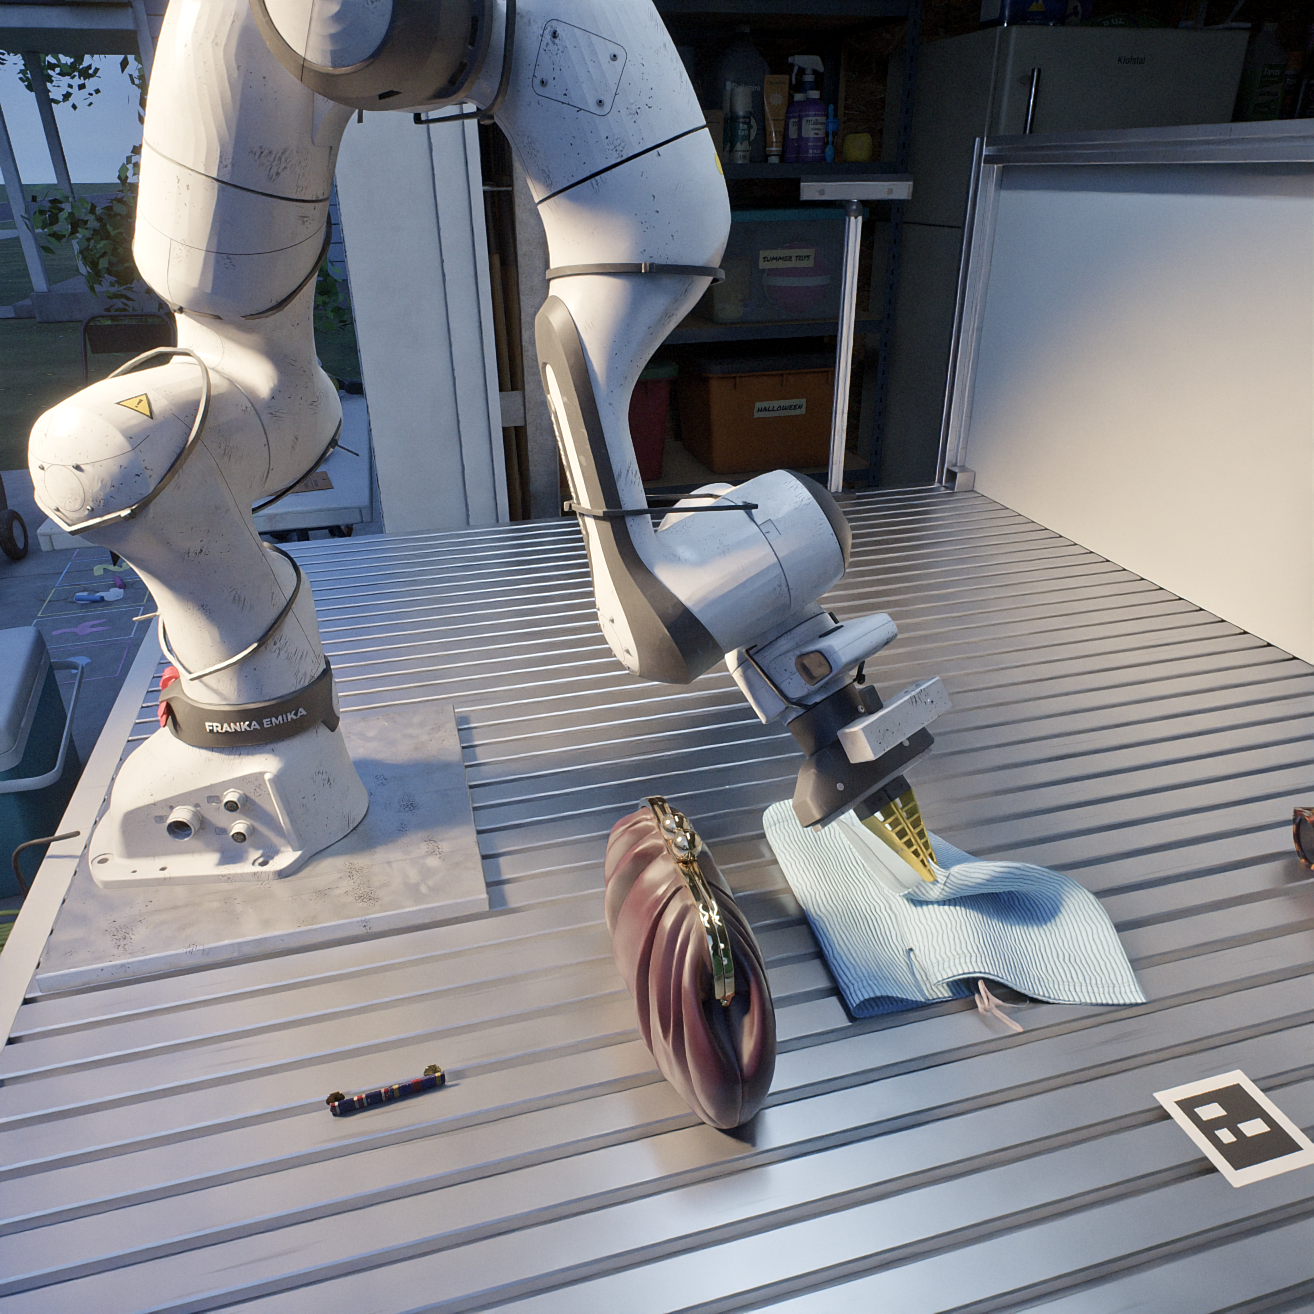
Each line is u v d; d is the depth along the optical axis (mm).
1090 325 1423
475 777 951
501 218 1720
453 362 1568
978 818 882
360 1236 543
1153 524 1354
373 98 512
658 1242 538
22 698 2044
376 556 1503
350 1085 633
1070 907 749
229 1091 630
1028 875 738
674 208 552
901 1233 541
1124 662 1153
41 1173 579
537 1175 574
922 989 695
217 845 801
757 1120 606
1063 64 2390
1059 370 1501
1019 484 1634
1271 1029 675
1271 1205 553
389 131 1420
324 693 806
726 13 2479
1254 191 1135
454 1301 512
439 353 1568
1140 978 707
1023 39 2342
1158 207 1274
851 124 3122
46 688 2255
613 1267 535
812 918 745
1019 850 840
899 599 1328
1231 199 1166
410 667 1164
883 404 2829
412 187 1458
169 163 579
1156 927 754
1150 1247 532
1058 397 1511
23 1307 511
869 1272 534
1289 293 1108
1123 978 700
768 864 837
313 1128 604
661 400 2707
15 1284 526
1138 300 1328
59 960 712
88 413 608
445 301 1537
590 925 766
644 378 2641
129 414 619
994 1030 666
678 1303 509
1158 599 1317
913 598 1330
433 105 568
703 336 2617
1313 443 1103
